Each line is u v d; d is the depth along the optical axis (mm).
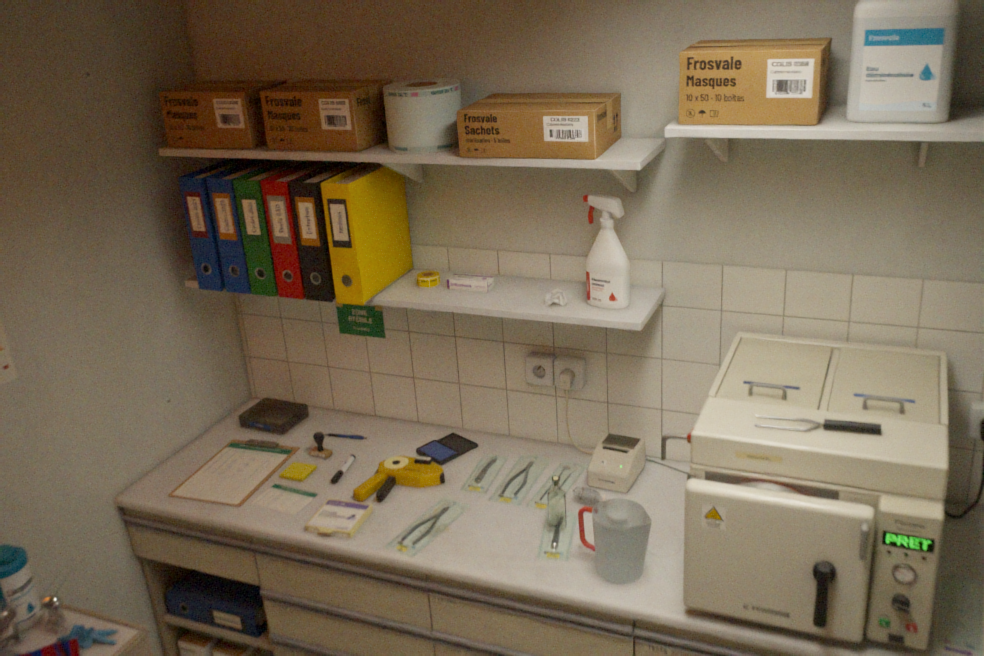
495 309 2372
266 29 2620
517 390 2730
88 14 2398
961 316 2171
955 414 2259
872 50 1851
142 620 2786
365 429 2899
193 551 2609
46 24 2286
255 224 2502
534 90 2380
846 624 1857
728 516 1872
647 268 2431
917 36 1810
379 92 2429
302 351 2999
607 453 2517
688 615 2026
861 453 1801
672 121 2060
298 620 2542
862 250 2209
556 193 2460
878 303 2234
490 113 2173
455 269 2661
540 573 2192
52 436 2420
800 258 2273
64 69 2347
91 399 2527
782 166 2210
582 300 2387
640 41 2232
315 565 2436
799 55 1874
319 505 2523
